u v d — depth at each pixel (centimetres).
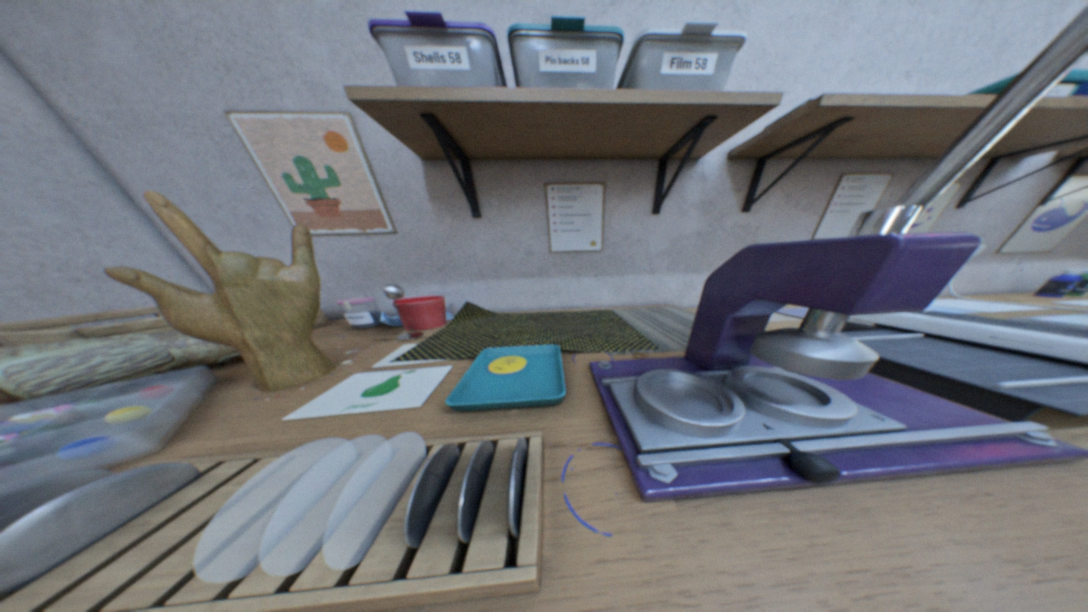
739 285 20.9
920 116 39.1
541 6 40.4
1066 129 45.0
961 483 14.2
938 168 13.1
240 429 21.1
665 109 35.2
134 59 39.8
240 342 25.0
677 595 9.9
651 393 20.8
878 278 12.1
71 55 39.1
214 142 45.8
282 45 40.3
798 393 20.1
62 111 42.2
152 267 51.2
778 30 44.1
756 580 10.3
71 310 42.2
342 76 42.7
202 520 11.7
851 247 13.0
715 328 24.5
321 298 63.0
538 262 62.6
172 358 30.2
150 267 50.9
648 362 29.8
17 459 17.7
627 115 36.4
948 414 18.8
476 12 40.1
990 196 63.2
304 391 27.3
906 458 14.9
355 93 30.9
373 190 51.4
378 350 39.8
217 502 12.6
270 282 25.9
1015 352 28.7
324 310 64.7
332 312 65.2
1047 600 9.4
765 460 15.1
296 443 19.2
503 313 63.8
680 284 69.2
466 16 40.3
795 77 47.7
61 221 41.9
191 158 46.7
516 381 27.5
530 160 51.2
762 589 10.0
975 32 46.4
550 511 13.4
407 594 8.9
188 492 13.2
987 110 11.6
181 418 22.9
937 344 31.8
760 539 11.7
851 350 15.0
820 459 13.6
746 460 15.0
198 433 20.7
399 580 9.3
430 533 10.9
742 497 13.8
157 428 21.6
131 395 27.6
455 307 58.1
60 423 21.5
